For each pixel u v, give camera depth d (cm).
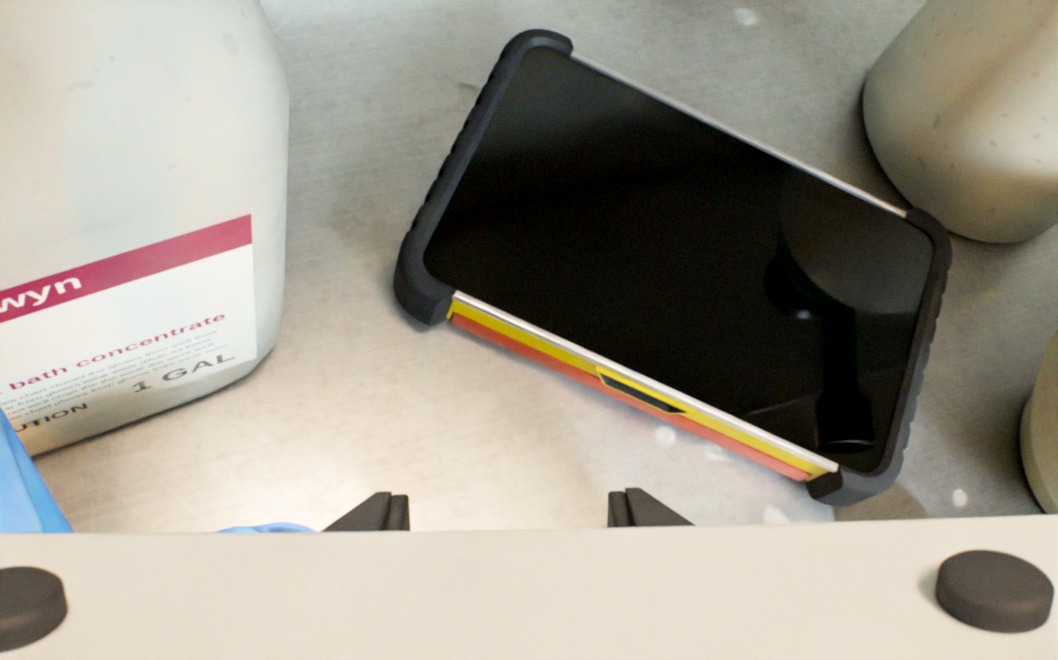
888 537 6.2
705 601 5.6
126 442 38.9
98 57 21.9
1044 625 5.3
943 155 48.2
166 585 5.7
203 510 38.8
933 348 49.4
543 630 5.3
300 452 40.4
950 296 50.8
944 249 46.7
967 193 48.9
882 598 5.6
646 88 46.2
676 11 53.0
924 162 49.4
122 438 39.0
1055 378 42.6
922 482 46.7
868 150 52.8
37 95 21.6
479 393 43.1
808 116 52.7
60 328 28.5
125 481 38.4
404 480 41.0
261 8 27.5
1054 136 43.7
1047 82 41.9
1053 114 42.8
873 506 45.6
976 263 52.0
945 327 50.1
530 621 5.4
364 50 47.7
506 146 43.7
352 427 41.3
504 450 42.5
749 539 6.2
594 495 42.7
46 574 5.4
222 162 25.4
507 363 43.9
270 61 26.2
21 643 5.1
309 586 5.7
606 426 43.9
